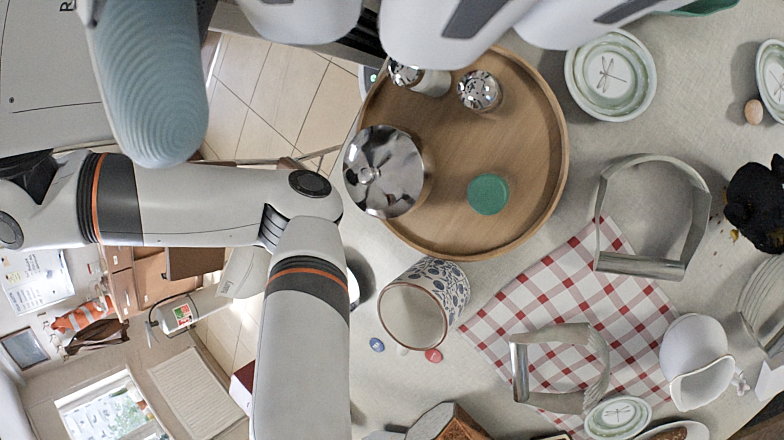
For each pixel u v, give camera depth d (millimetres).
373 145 293
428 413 424
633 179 263
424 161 288
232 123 1729
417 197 292
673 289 252
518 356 325
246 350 2246
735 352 204
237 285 703
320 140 1403
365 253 444
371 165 294
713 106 201
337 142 1357
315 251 260
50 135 130
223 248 859
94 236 196
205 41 1786
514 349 327
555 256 317
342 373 193
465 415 380
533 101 279
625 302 283
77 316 1499
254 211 293
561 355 329
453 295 330
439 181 343
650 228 261
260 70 1530
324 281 240
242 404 545
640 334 276
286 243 263
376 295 450
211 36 1740
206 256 821
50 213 154
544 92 269
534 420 361
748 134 181
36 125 115
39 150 137
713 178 214
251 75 1574
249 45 1549
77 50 116
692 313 237
